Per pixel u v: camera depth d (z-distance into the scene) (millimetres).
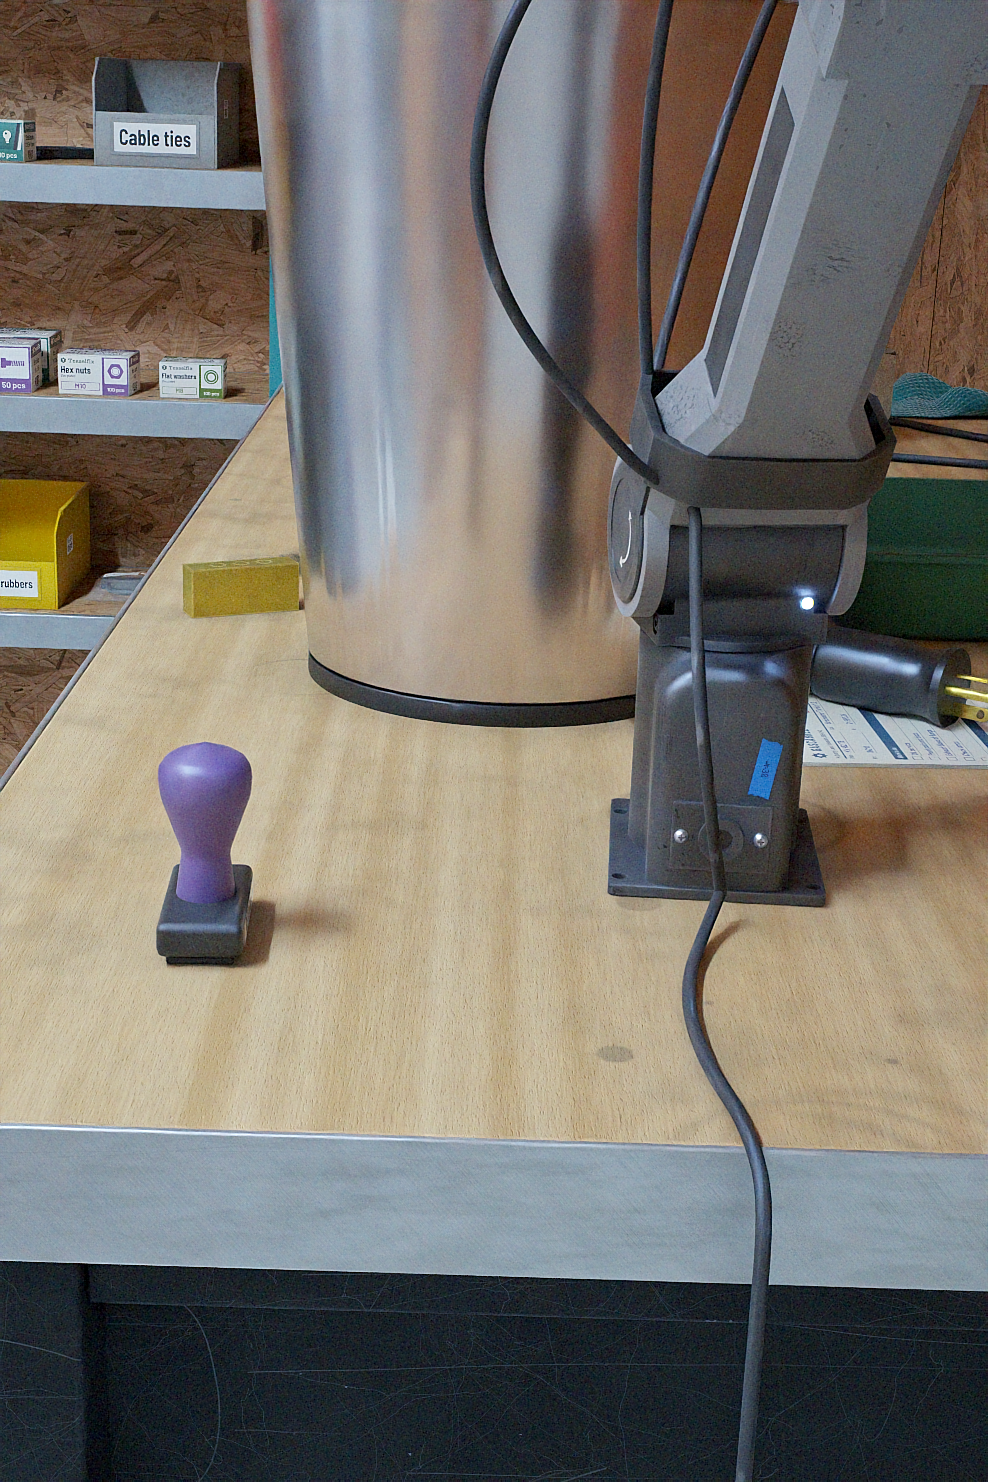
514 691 928
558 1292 627
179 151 2519
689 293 882
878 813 840
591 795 849
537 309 859
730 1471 688
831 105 585
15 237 2816
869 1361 675
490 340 865
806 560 736
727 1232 577
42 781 841
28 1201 574
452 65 824
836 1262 580
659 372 730
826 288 639
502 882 754
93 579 2863
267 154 911
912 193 612
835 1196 574
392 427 893
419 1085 600
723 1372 676
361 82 843
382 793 842
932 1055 630
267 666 1015
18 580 2683
